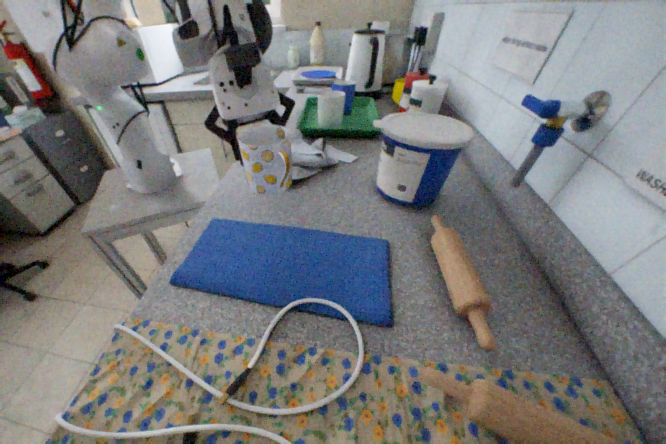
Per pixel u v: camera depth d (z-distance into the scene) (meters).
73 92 1.896
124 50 0.476
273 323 0.304
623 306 0.236
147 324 0.314
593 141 0.294
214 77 0.353
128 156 0.658
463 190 0.496
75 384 1.124
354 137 0.695
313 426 0.232
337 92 0.692
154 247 1.140
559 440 0.180
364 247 0.386
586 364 0.254
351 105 0.800
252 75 0.360
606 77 0.280
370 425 0.230
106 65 0.488
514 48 0.449
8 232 1.986
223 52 0.348
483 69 0.559
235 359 0.280
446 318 0.303
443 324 0.298
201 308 0.329
